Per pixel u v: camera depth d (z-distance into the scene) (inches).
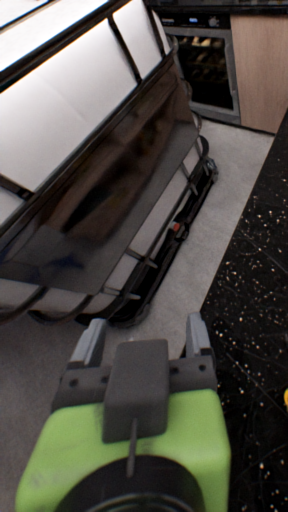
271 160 15.66
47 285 22.88
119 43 23.96
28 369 43.14
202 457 4.25
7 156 18.42
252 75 51.45
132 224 32.60
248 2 40.46
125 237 31.94
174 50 31.60
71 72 21.81
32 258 20.78
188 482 3.94
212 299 11.34
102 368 5.76
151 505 3.52
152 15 26.66
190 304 44.58
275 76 48.84
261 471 7.93
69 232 23.58
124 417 4.32
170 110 33.68
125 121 26.47
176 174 42.90
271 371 9.39
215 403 5.11
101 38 24.06
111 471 3.75
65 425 4.54
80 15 24.88
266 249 12.27
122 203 29.60
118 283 35.58
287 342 9.84
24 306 22.16
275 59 45.81
